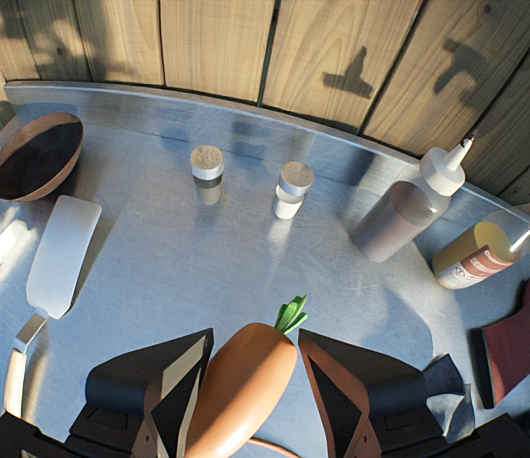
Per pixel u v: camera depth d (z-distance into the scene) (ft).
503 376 0.827
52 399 0.635
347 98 1.016
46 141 1.141
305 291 1.014
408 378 0.200
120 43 0.941
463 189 1.102
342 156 1.165
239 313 0.938
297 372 0.856
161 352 0.282
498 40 0.559
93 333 0.803
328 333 0.942
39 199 1.018
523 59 0.569
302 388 0.828
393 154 1.103
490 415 0.776
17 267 0.843
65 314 0.810
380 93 0.972
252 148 1.254
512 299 1.124
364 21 0.716
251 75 1.025
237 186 1.209
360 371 0.231
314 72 0.952
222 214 1.127
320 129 1.097
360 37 0.774
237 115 1.100
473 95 0.793
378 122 1.072
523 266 1.265
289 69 0.966
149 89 1.099
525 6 0.385
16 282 0.812
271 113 1.103
